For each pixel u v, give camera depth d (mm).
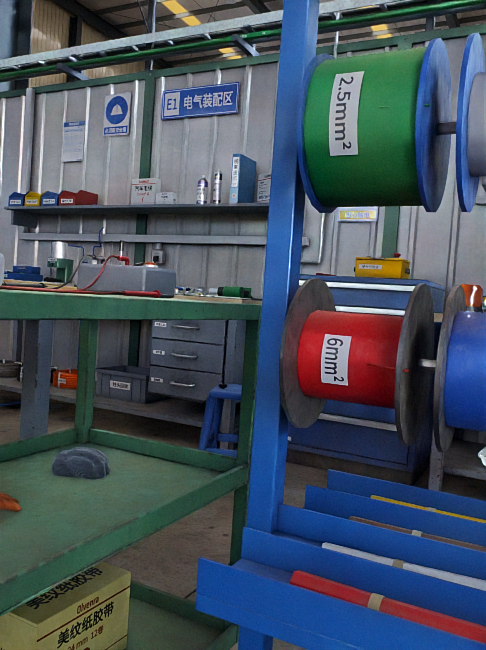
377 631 566
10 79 4732
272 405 834
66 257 4243
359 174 728
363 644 572
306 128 731
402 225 3381
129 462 1253
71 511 956
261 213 3788
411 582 657
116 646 1119
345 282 3032
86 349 1368
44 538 847
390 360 719
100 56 4486
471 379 665
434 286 2932
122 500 1023
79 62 4308
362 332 747
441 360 651
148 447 1310
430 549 754
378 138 693
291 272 827
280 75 827
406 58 696
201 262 3995
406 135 679
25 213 4553
